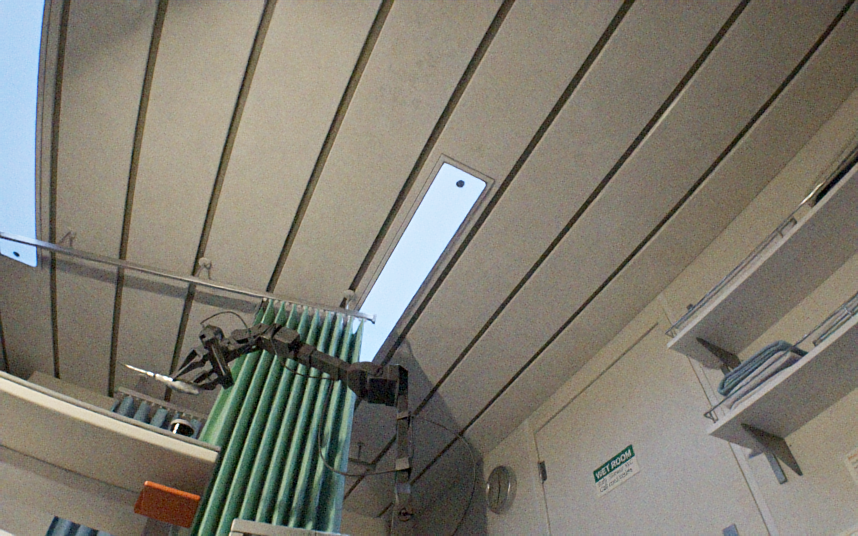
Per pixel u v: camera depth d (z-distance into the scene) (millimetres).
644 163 1644
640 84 1476
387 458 2829
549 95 1505
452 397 2460
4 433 610
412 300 2037
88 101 1510
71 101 1508
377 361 2294
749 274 1344
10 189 1690
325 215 1790
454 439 2728
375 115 1552
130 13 1343
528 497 2292
